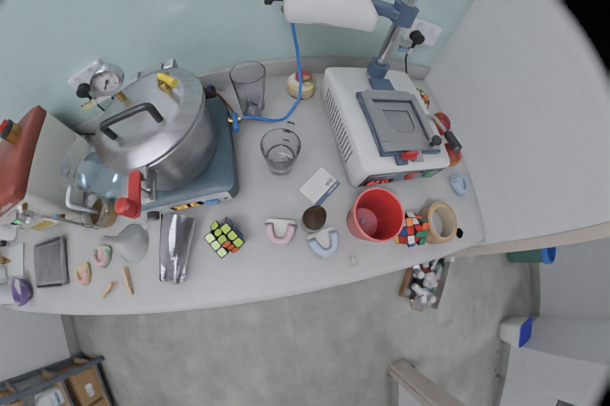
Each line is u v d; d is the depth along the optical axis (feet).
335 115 1.470
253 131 1.667
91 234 1.546
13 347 1.795
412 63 1.608
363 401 3.876
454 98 1.497
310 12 0.723
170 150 0.923
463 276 4.286
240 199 1.580
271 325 4.192
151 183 0.986
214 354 4.089
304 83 1.563
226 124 1.429
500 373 3.591
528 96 0.667
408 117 1.290
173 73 0.951
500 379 3.614
